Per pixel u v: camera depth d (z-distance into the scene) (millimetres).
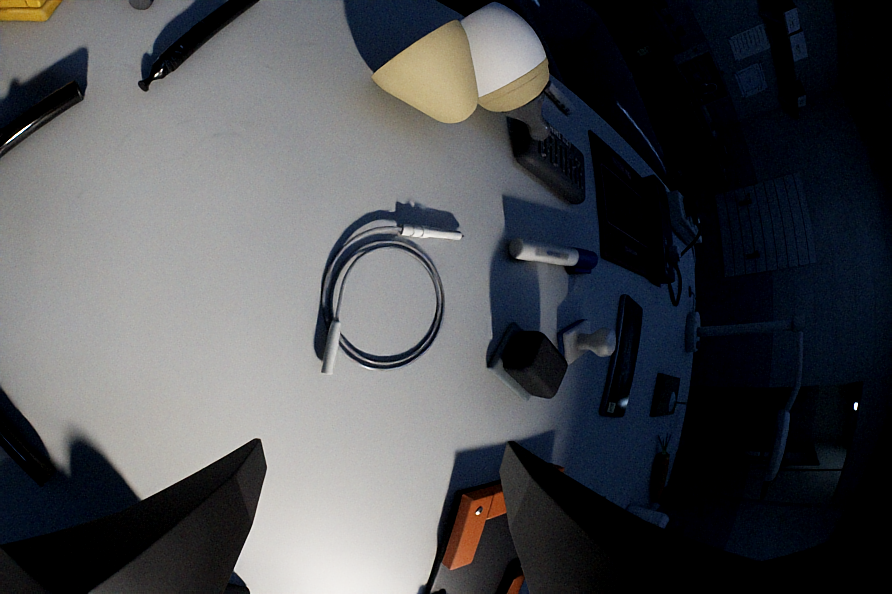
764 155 1406
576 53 879
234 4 176
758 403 1796
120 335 140
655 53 1228
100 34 150
